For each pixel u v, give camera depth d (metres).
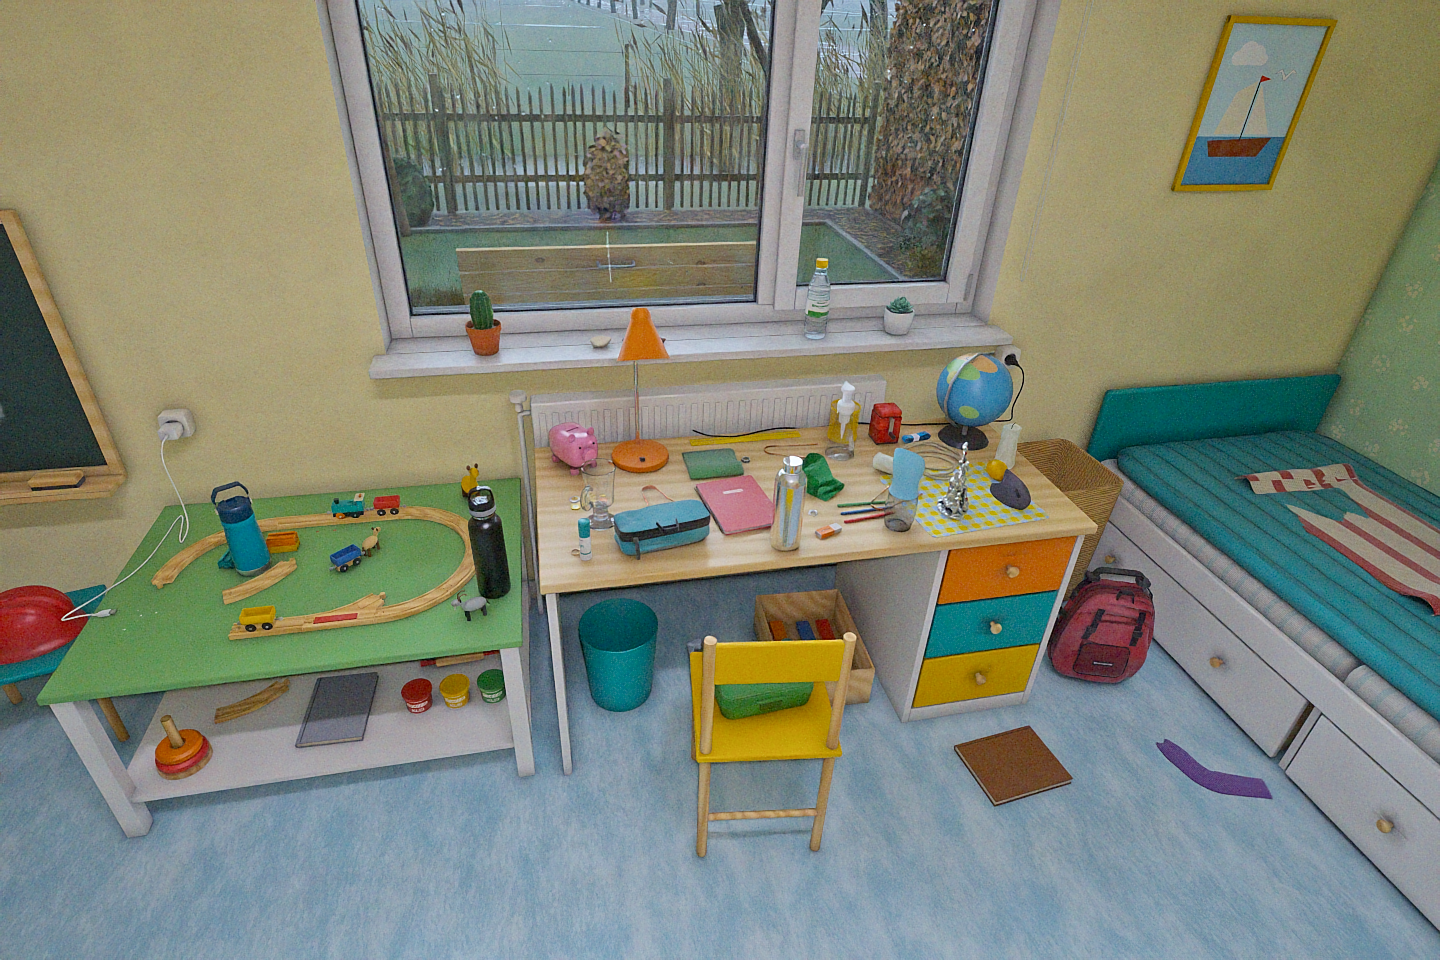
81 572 2.140
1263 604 2.055
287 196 1.772
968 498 1.933
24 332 1.779
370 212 1.917
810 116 1.998
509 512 2.103
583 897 1.685
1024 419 2.560
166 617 1.716
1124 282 2.367
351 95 1.782
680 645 2.343
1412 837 1.710
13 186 1.654
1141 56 2.019
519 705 1.806
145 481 2.046
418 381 2.061
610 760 1.986
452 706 1.953
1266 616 2.049
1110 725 2.140
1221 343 2.570
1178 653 2.327
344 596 1.795
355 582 1.837
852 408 2.013
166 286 1.816
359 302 1.926
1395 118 2.271
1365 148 2.302
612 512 1.831
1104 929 1.665
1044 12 1.971
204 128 1.672
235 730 1.885
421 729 1.906
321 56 1.650
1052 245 2.250
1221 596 2.154
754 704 1.638
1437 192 2.386
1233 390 2.621
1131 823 1.884
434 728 1.910
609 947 1.599
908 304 2.213
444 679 1.966
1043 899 1.716
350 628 1.707
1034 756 2.018
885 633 2.175
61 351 1.808
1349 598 1.932
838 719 1.552
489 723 1.929
